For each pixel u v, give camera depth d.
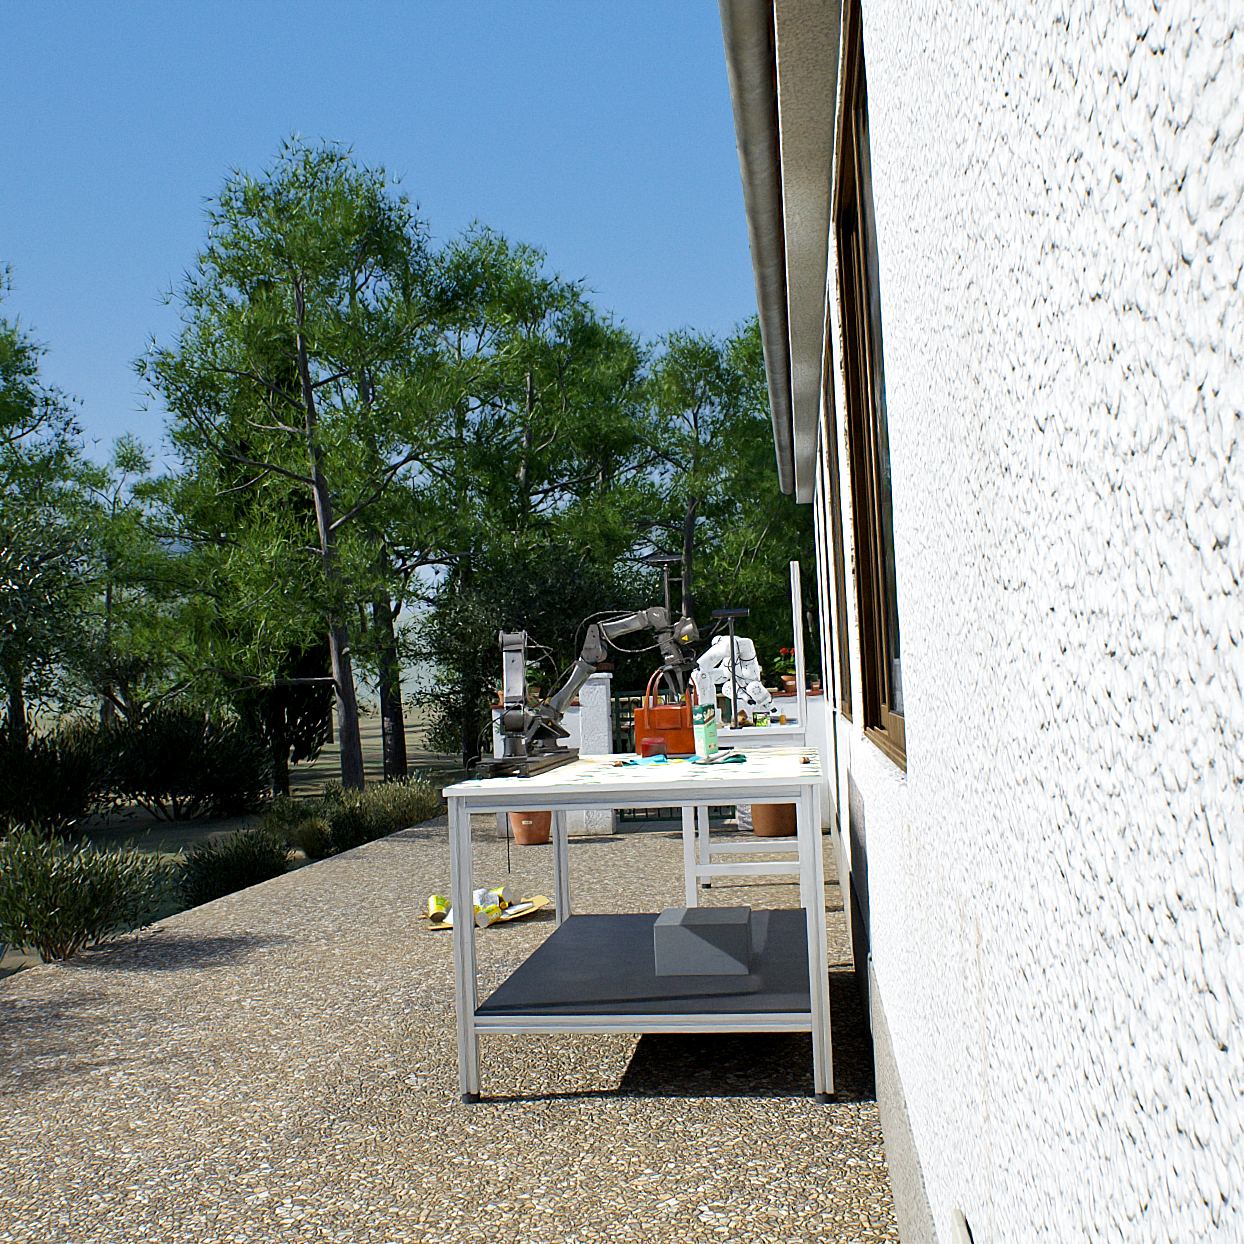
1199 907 0.459
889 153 1.546
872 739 2.890
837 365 3.559
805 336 4.920
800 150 3.175
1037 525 0.731
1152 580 0.500
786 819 8.811
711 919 3.736
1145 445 0.501
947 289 1.062
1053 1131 0.770
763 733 5.948
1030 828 0.807
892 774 2.238
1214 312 0.407
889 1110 2.584
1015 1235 0.941
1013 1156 0.935
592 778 3.534
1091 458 0.587
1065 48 0.592
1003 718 0.891
